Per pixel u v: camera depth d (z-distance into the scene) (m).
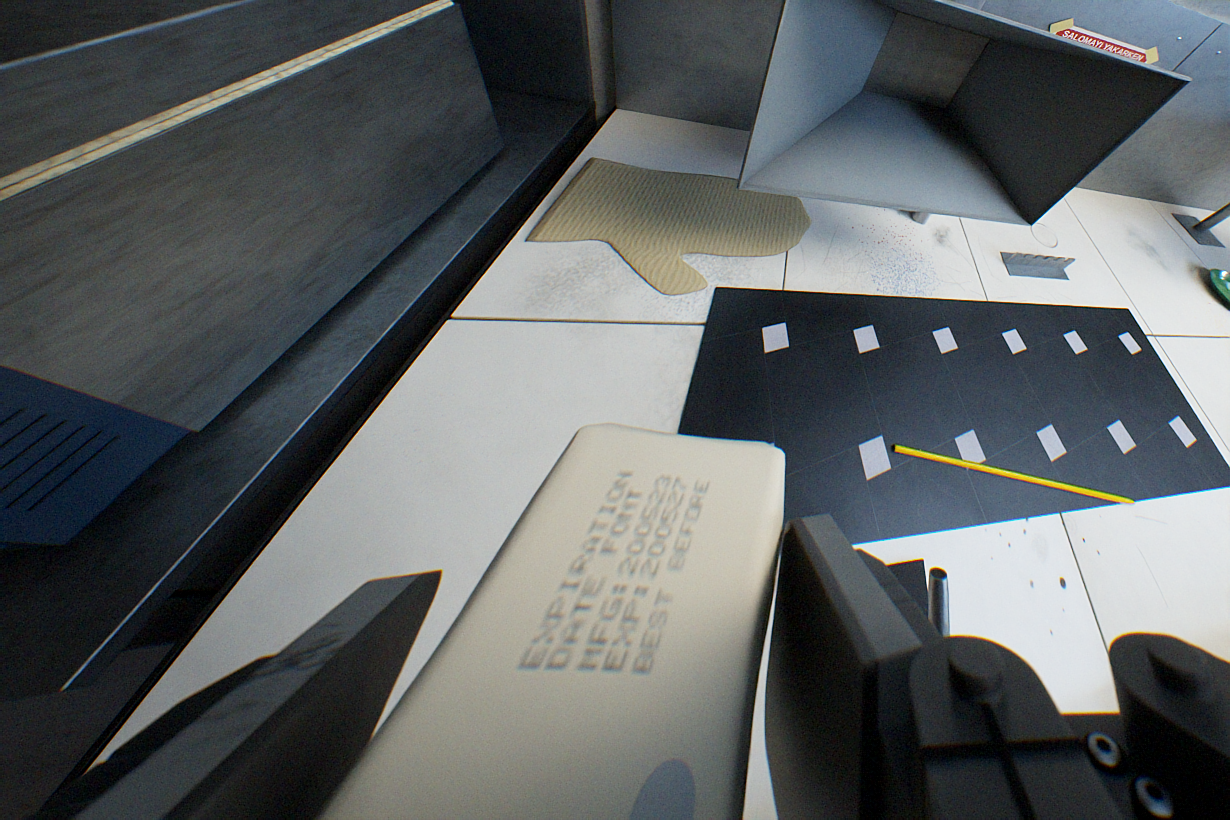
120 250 0.194
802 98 0.342
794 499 0.317
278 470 0.258
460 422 0.291
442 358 0.316
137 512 0.223
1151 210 0.911
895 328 0.463
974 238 0.636
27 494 0.185
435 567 0.241
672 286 0.417
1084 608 0.324
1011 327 0.519
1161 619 0.335
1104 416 0.462
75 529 0.203
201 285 0.228
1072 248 0.700
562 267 0.398
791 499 0.316
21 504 0.184
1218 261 0.830
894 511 0.331
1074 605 0.324
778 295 0.448
